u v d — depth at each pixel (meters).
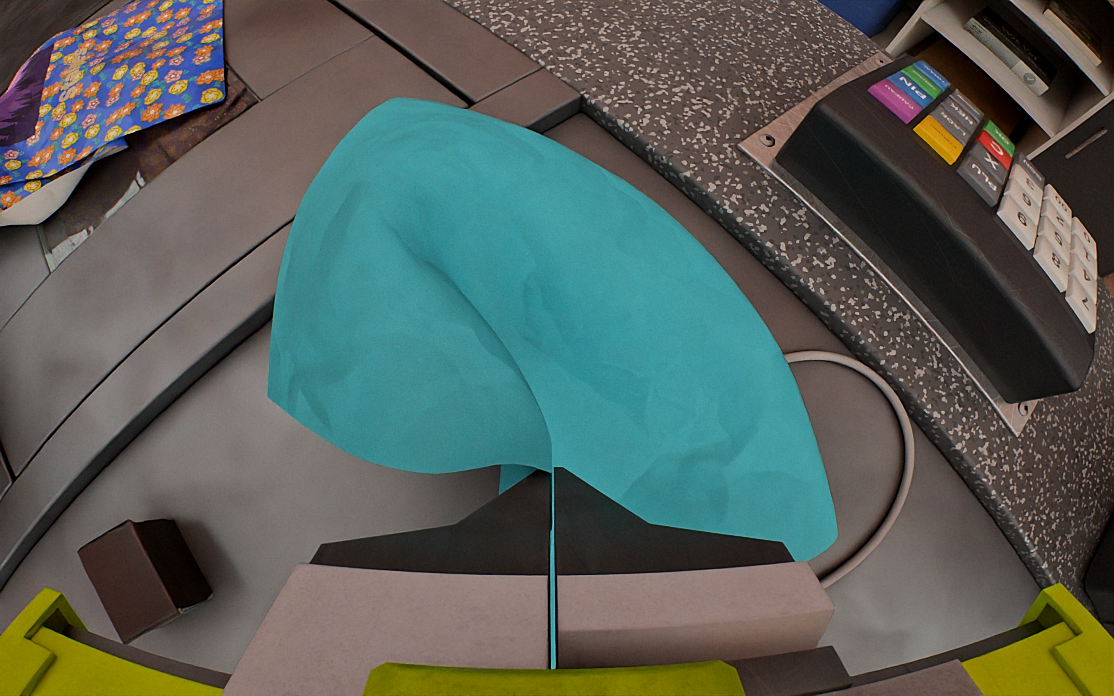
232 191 0.220
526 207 0.166
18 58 0.248
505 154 0.163
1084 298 0.178
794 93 0.254
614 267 0.174
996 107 1.220
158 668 0.057
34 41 0.253
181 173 0.222
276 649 0.052
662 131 0.239
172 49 0.235
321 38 0.248
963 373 0.218
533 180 0.166
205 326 0.202
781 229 0.230
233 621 0.183
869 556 0.206
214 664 0.177
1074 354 0.169
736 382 0.188
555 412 0.197
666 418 0.195
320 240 0.148
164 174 0.221
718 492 0.192
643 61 0.251
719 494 0.191
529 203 0.166
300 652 0.052
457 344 0.133
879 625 0.198
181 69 0.229
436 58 0.243
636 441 0.199
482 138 0.162
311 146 0.228
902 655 0.194
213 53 0.236
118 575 0.157
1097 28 0.798
